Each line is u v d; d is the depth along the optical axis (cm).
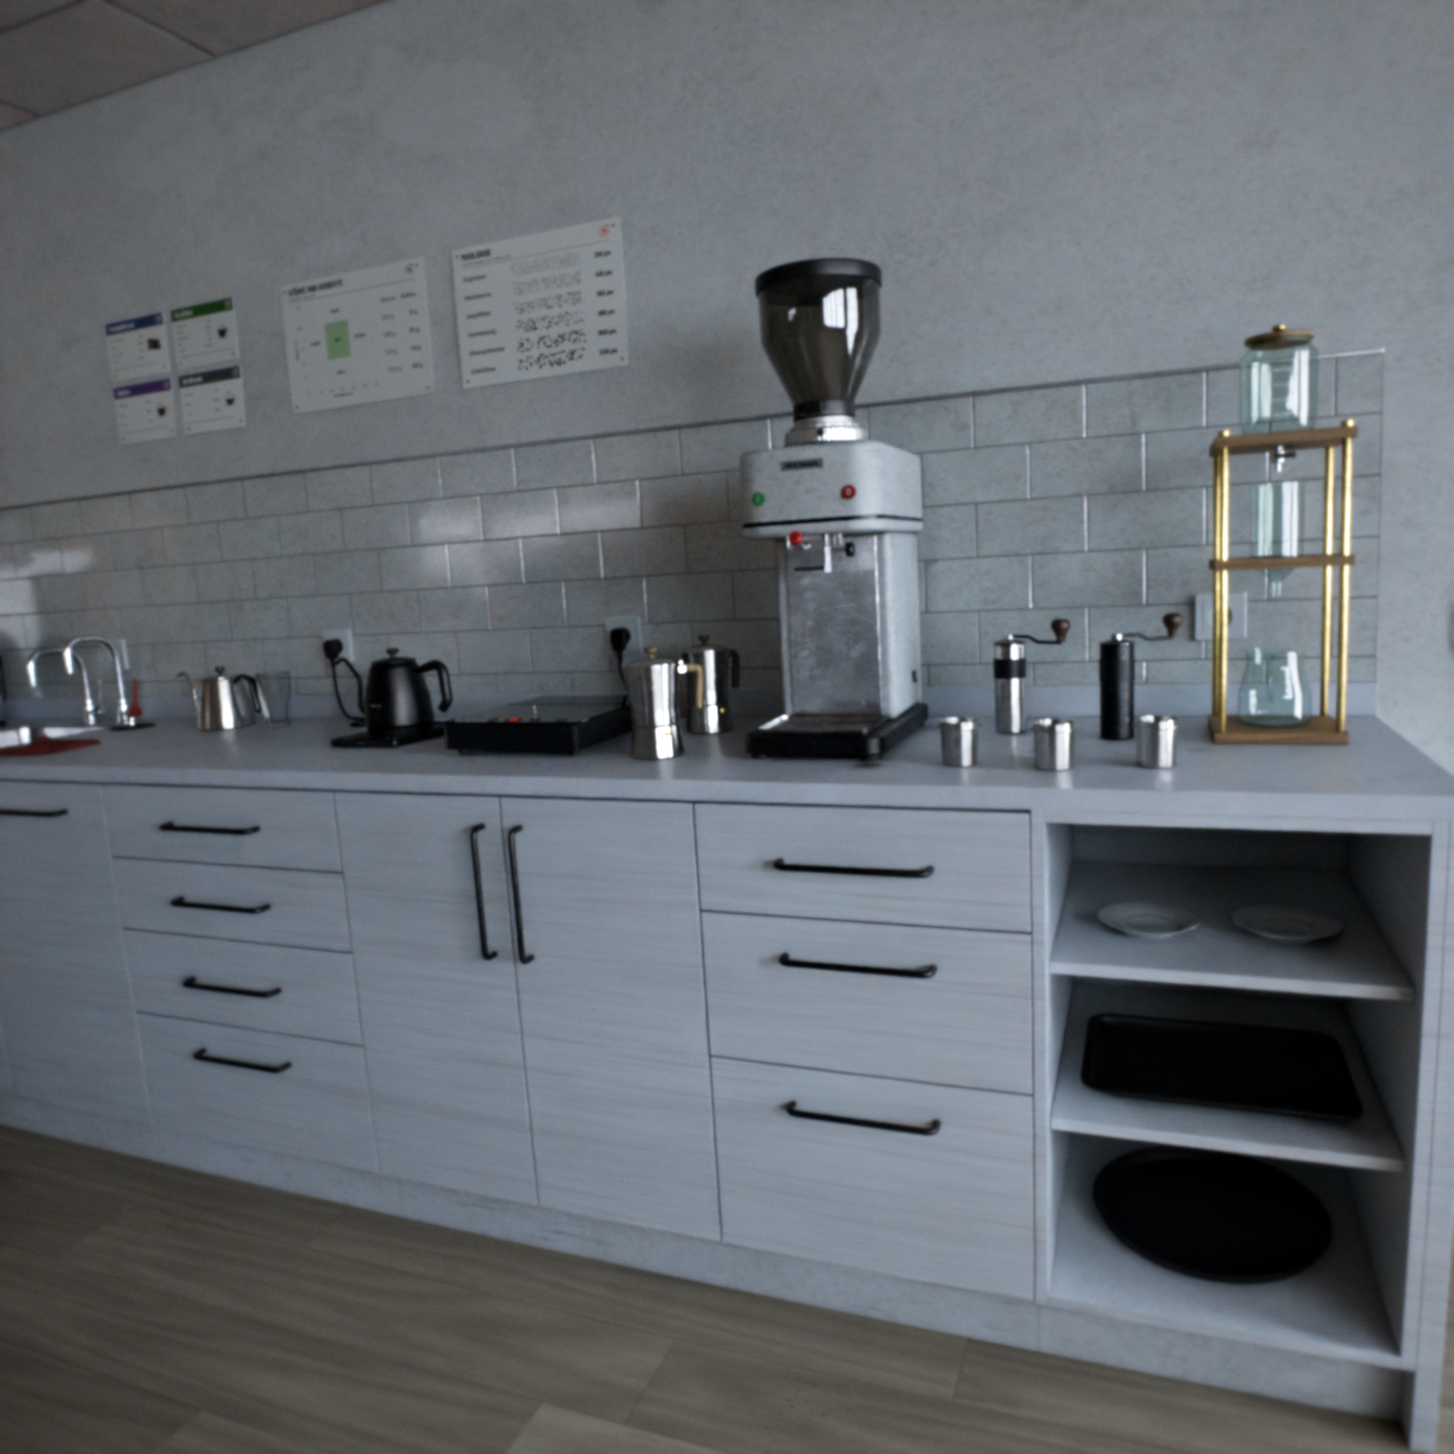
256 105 247.6
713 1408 153.9
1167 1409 148.2
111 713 295.5
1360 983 135.5
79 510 290.4
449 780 178.2
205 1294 185.3
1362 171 170.8
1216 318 182.2
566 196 222.6
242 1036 206.8
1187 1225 166.6
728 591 223.7
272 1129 208.1
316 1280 187.8
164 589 283.1
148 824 207.0
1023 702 185.1
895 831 150.8
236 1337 174.0
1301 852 182.9
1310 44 170.4
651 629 231.7
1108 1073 164.4
